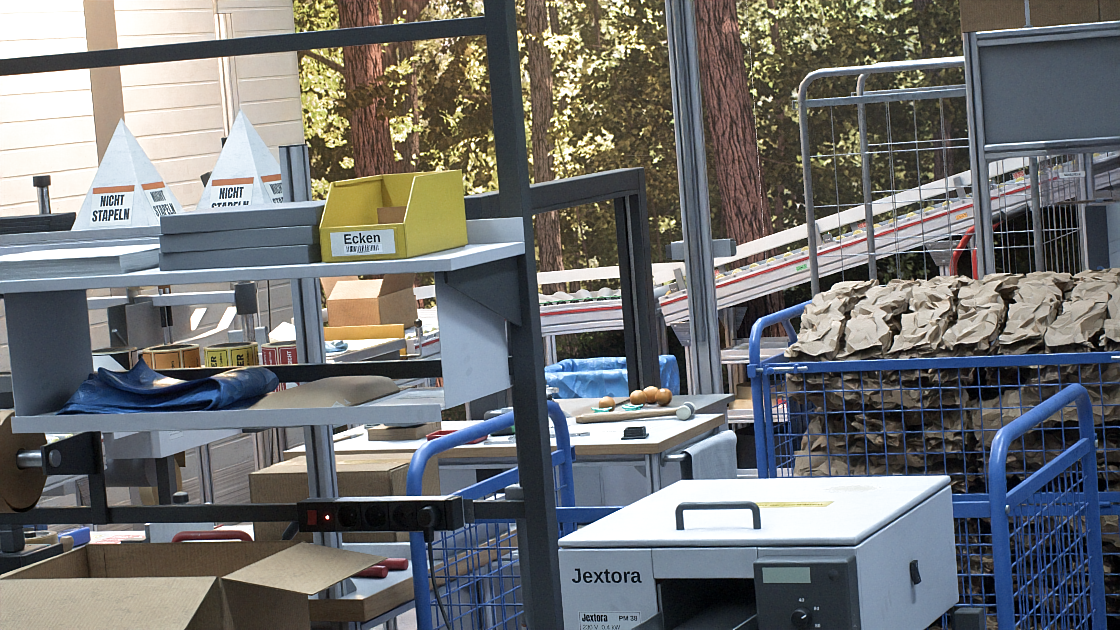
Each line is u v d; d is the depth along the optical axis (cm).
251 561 463.0
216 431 892.9
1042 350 689.2
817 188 1153.9
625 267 835.1
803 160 944.0
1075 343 684.7
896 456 706.6
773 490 443.5
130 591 433.0
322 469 490.6
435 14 1211.4
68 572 467.2
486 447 676.4
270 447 1078.5
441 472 751.1
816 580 393.9
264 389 464.7
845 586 392.4
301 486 538.8
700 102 831.2
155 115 1126.8
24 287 460.4
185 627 420.9
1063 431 680.8
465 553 530.1
